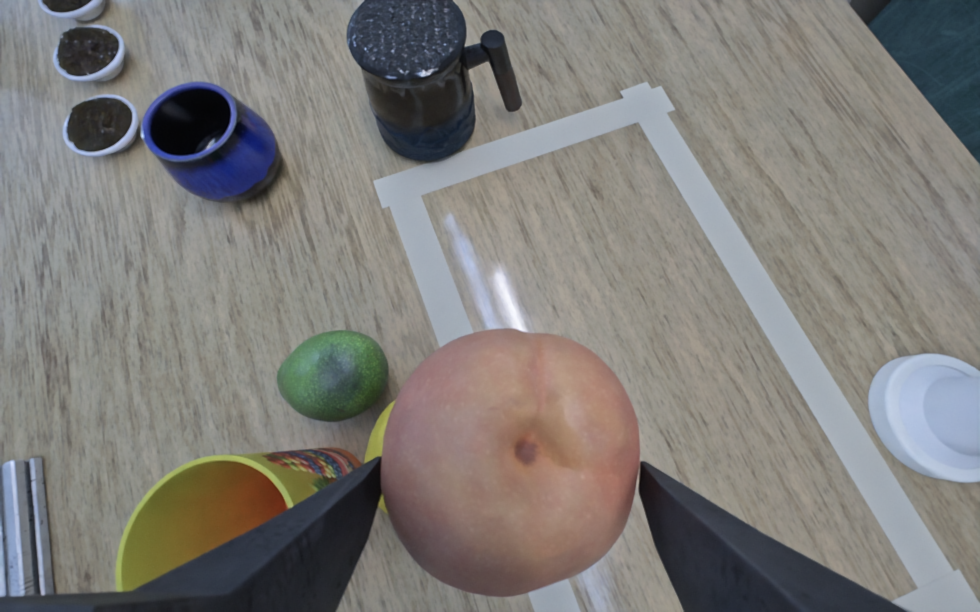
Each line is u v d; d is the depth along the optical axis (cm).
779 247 34.3
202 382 31.6
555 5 41.4
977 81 46.4
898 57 52.4
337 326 32.7
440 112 30.7
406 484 9.2
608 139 37.2
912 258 34.0
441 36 27.6
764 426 30.5
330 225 35.1
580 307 33.0
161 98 30.7
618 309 33.0
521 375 10.0
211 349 32.3
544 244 34.5
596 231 34.8
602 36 40.4
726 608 7.6
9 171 36.7
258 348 32.3
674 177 36.1
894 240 34.4
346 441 30.4
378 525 28.9
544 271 33.9
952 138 37.0
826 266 33.8
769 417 30.7
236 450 30.3
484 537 8.5
